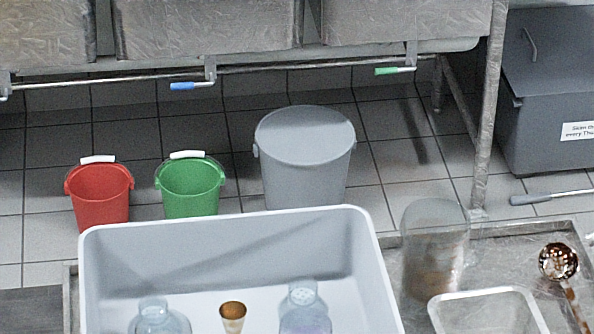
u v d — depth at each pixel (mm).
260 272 2096
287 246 2080
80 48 3098
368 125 3947
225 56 3535
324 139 3472
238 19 3131
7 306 3241
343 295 2086
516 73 3652
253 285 2096
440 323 1906
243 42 3173
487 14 3255
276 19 3151
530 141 3667
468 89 4118
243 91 4039
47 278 3355
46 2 3005
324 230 2077
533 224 2215
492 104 3404
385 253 2174
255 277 2099
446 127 3953
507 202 3679
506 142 3759
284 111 3566
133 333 1997
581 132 3682
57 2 3011
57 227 3518
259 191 3678
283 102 4025
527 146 3675
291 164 3385
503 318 1992
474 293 1959
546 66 3687
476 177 3547
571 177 3780
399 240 2179
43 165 3731
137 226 2009
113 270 2042
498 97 3806
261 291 2086
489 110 3413
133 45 3120
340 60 3840
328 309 2059
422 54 3882
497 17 3250
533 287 2119
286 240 2073
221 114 3963
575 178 3777
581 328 2026
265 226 2052
